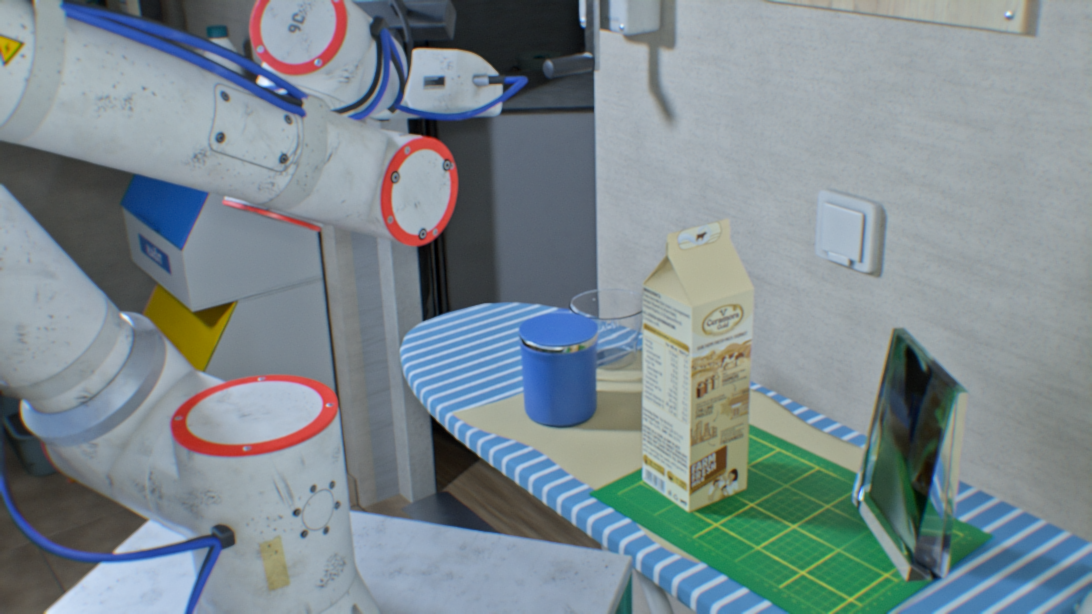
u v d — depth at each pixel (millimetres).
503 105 2738
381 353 2664
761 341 1480
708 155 1476
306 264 2546
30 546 2656
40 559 2607
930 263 1235
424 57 1037
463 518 2693
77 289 803
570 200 2810
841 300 1352
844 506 1093
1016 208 1135
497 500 2771
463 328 1519
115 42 649
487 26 3772
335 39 880
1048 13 1059
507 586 972
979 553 1023
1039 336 1149
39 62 601
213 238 2402
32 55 598
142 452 834
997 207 1152
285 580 807
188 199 2417
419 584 978
